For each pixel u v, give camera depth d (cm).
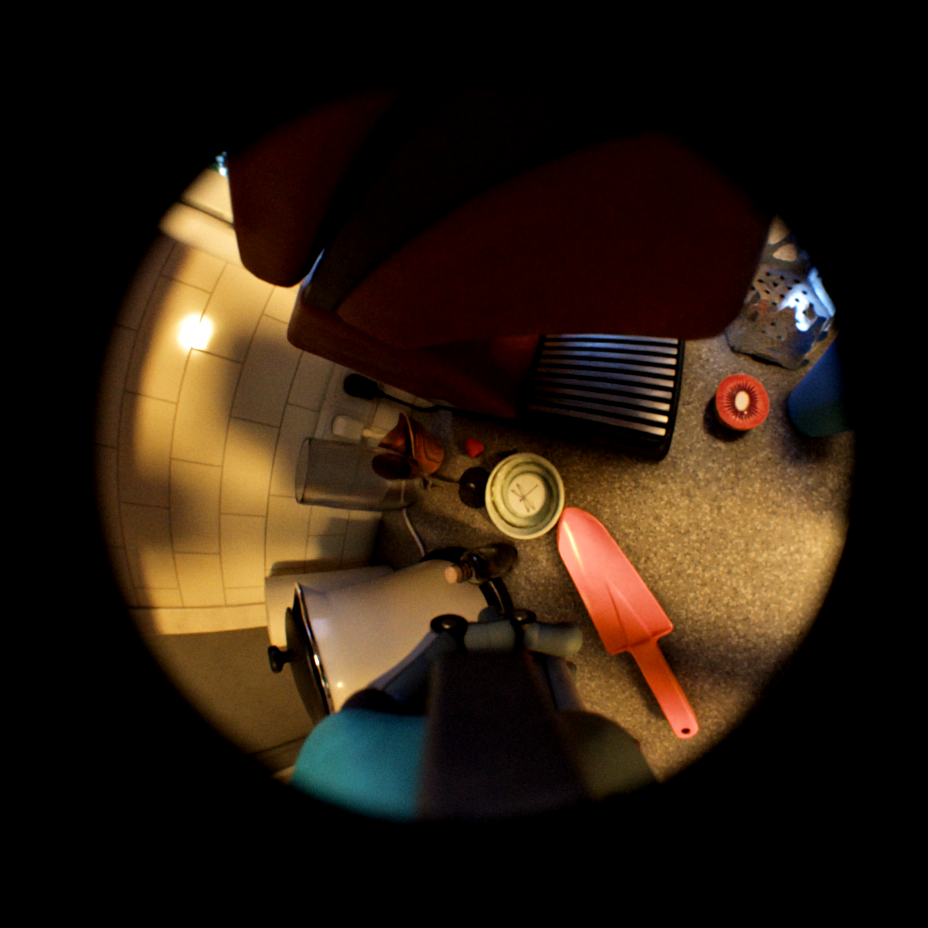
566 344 20.7
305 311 8.9
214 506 21.4
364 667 11.8
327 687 9.5
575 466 22.8
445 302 5.9
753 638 8.2
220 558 22.3
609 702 14.0
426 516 36.1
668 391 15.3
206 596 20.2
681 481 15.9
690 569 13.8
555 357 22.8
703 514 14.1
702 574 13.0
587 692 15.7
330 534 37.0
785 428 10.0
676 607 13.6
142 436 12.9
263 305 20.9
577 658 17.7
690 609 12.8
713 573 12.4
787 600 7.3
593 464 21.6
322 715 8.3
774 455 10.5
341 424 31.7
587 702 15.3
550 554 22.6
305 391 28.9
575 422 19.2
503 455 28.9
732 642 9.4
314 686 9.1
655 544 16.4
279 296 22.0
